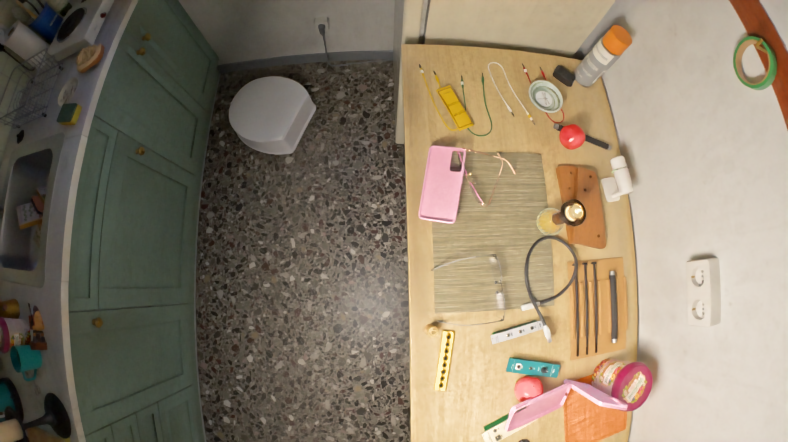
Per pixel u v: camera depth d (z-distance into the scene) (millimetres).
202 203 1569
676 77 498
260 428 1385
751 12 245
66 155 673
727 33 325
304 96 1454
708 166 449
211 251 1529
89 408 636
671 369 526
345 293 1505
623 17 623
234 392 1413
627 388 521
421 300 663
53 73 730
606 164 719
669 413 498
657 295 607
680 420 458
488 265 673
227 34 1394
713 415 369
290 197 1577
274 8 1270
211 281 1504
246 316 1479
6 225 652
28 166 737
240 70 1703
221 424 1380
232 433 1374
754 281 335
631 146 695
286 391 1422
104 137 811
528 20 713
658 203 610
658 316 597
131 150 952
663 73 536
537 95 734
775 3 191
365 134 1635
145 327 1013
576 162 718
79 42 685
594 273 661
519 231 686
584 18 668
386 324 1484
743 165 359
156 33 993
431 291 666
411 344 648
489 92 744
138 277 1003
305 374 1439
